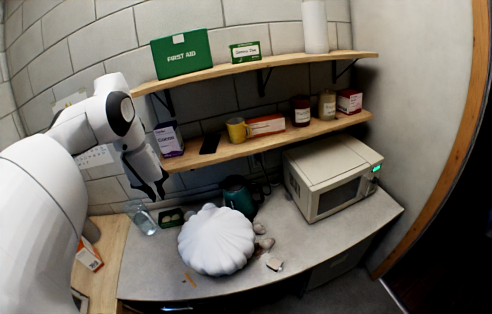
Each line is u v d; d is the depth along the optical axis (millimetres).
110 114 240
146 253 662
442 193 499
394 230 813
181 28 667
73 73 551
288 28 798
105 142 259
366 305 786
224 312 734
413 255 1007
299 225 795
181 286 528
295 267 598
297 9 770
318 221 795
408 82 638
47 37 412
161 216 882
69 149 207
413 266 913
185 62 606
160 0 587
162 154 747
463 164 439
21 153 51
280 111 956
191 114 826
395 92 728
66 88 557
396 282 859
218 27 712
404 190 746
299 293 940
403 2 511
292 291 1065
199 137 859
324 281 1024
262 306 969
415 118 640
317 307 893
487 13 179
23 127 470
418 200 649
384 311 676
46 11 350
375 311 709
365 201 838
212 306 632
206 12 671
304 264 604
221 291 520
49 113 547
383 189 910
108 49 587
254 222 847
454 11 310
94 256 502
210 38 721
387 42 686
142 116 754
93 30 523
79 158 694
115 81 296
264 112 931
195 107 819
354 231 695
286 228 791
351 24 874
